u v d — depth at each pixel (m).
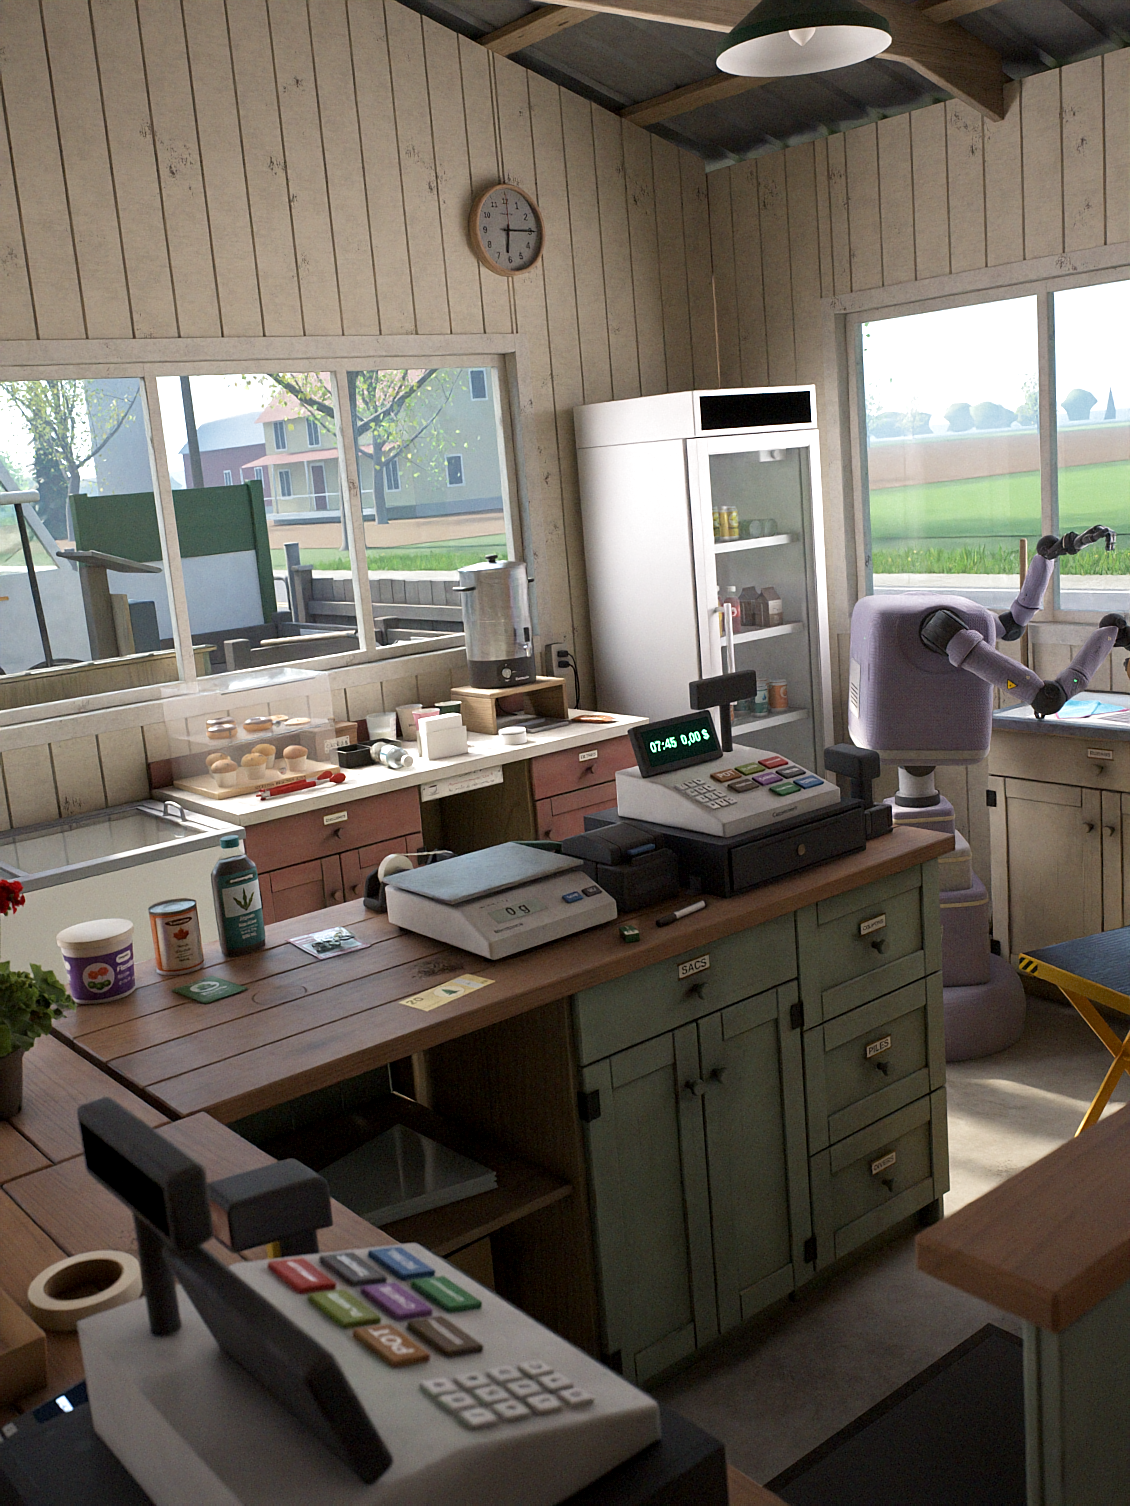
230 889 2.602
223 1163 1.819
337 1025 2.251
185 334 4.278
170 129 4.191
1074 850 4.220
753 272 5.432
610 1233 2.544
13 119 3.914
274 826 3.981
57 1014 2.046
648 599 5.029
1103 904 4.172
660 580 4.964
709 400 4.733
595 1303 2.566
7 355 3.955
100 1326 1.124
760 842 2.758
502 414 5.086
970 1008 4.069
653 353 5.439
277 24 4.368
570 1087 2.484
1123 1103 3.747
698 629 4.880
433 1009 2.284
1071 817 4.207
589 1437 1.031
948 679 3.943
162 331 4.233
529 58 4.964
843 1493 2.433
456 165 4.814
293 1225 1.366
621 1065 2.522
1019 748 4.294
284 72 4.397
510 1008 2.314
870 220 4.982
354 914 2.822
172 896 3.694
